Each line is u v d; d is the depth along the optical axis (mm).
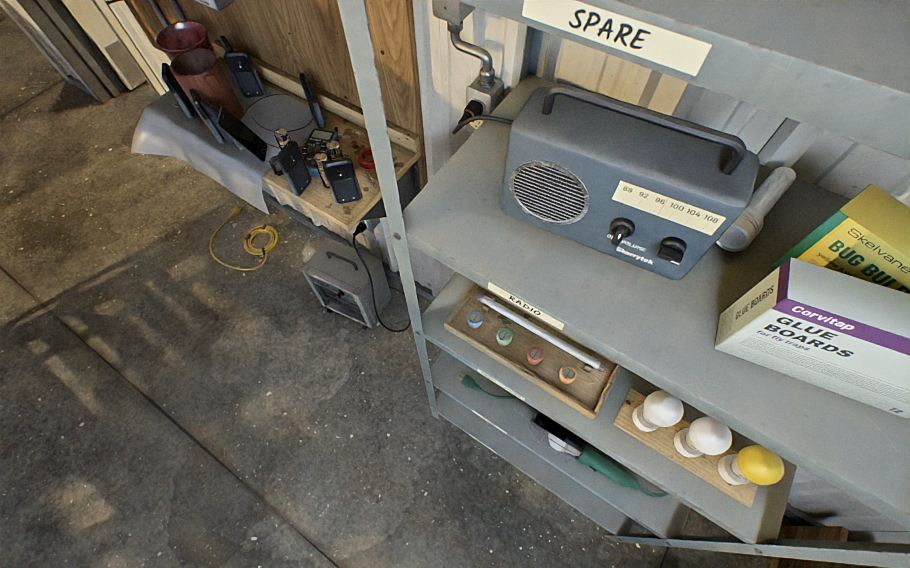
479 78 805
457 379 1238
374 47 925
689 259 515
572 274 569
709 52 231
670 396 729
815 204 616
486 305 916
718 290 553
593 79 733
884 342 396
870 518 1240
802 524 1469
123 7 1556
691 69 242
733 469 742
